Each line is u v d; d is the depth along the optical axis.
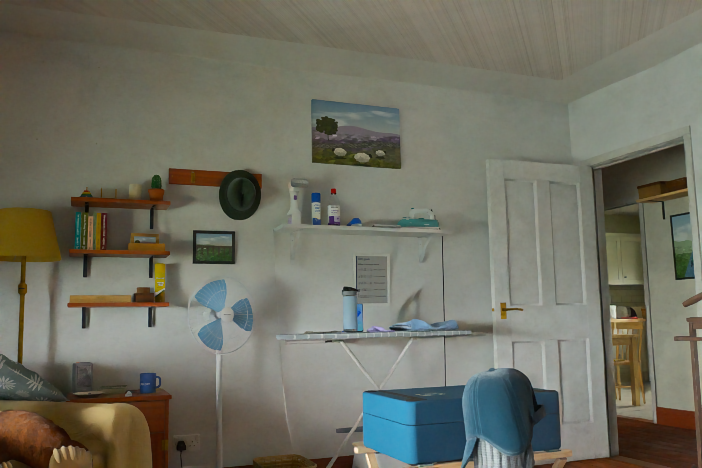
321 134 4.213
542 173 4.596
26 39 3.655
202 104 3.976
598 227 4.744
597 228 4.743
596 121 4.717
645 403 7.288
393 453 2.162
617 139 4.525
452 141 4.586
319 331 3.859
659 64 4.202
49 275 3.558
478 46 3.976
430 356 4.330
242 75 4.089
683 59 4.030
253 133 4.071
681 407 5.681
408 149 4.452
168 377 3.720
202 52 3.950
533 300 4.466
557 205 4.624
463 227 4.536
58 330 3.542
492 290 4.381
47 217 3.351
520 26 3.711
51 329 3.530
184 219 3.857
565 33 3.810
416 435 2.072
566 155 4.936
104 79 3.784
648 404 7.223
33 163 3.595
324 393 4.039
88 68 3.759
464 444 2.128
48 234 3.323
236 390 3.849
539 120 4.883
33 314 3.507
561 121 4.957
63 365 3.531
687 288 5.664
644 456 4.530
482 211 4.607
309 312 4.066
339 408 4.063
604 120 4.644
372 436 2.319
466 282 4.494
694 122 3.947
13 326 3.465
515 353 4.372
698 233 3.891
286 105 4.172
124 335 3.661
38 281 3.535
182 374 3.750
